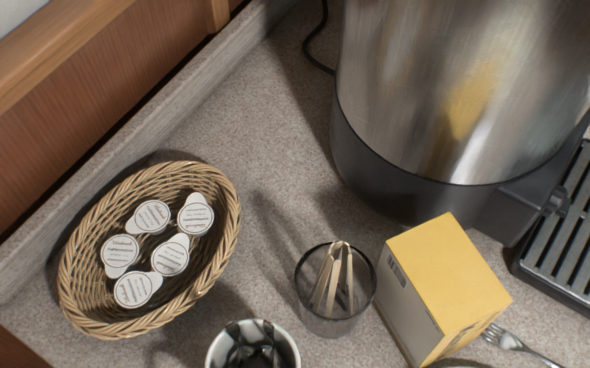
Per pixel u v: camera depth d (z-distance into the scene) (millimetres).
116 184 658
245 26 724
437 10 380
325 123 717
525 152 497
